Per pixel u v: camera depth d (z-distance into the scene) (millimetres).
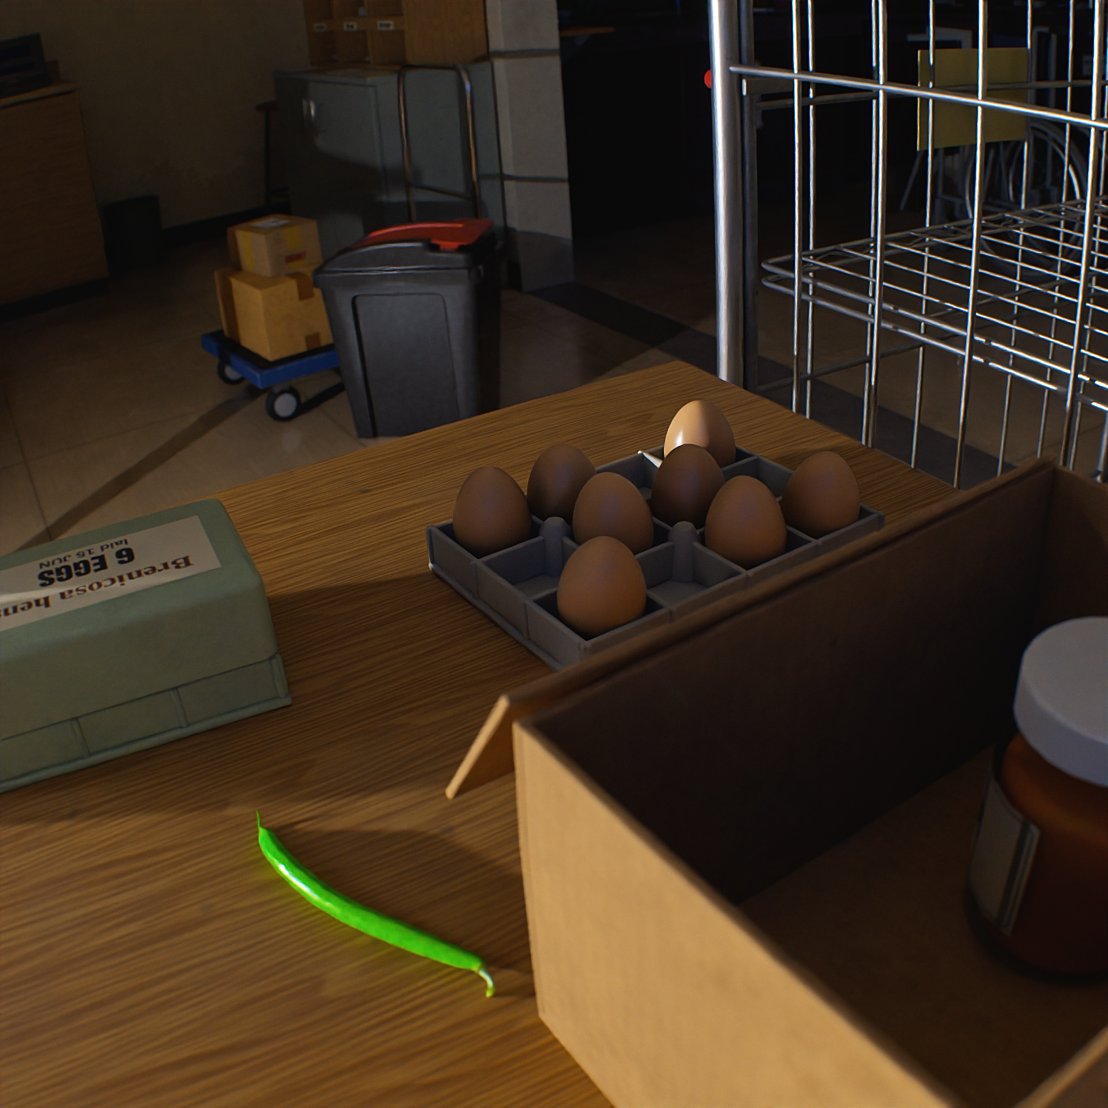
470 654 543
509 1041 344
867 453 708
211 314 3976
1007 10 5120
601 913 276
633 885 255
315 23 4040
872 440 859
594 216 4493
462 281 2530
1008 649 422
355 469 741
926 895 378
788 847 387
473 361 2651
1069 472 385
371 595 598
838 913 375
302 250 2937
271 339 2881
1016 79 1055
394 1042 346
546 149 3695
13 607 475
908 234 1018
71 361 3657
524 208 3745
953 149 5515
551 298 3786
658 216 4647
